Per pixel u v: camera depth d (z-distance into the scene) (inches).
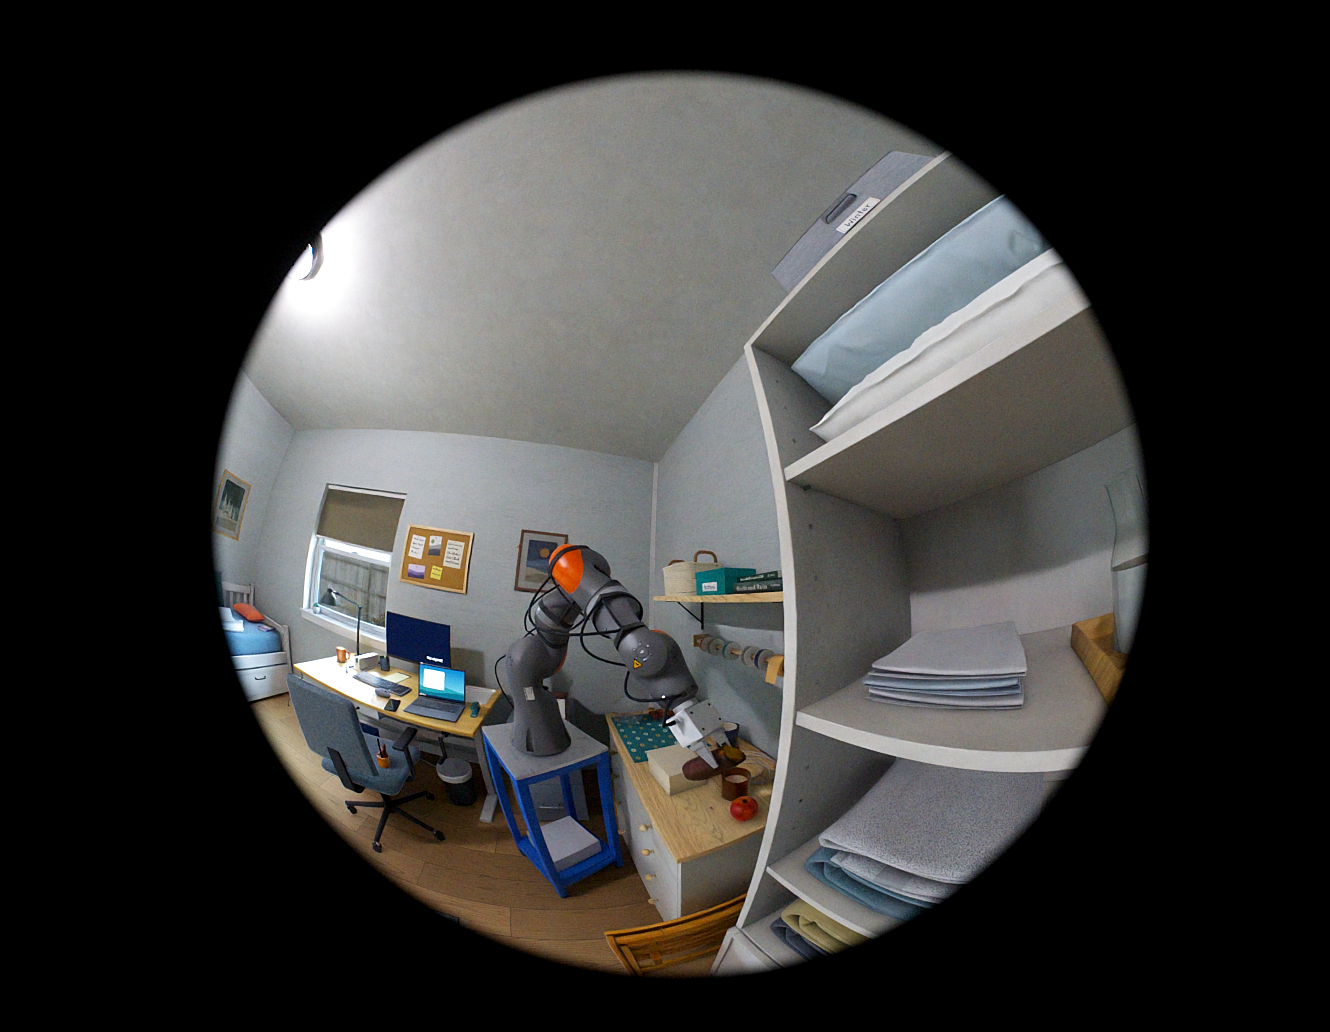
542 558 67.01
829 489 12.08
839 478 10.82
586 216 16.81
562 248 21.39
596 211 16.29
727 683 37.62
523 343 38.66
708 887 7.10
